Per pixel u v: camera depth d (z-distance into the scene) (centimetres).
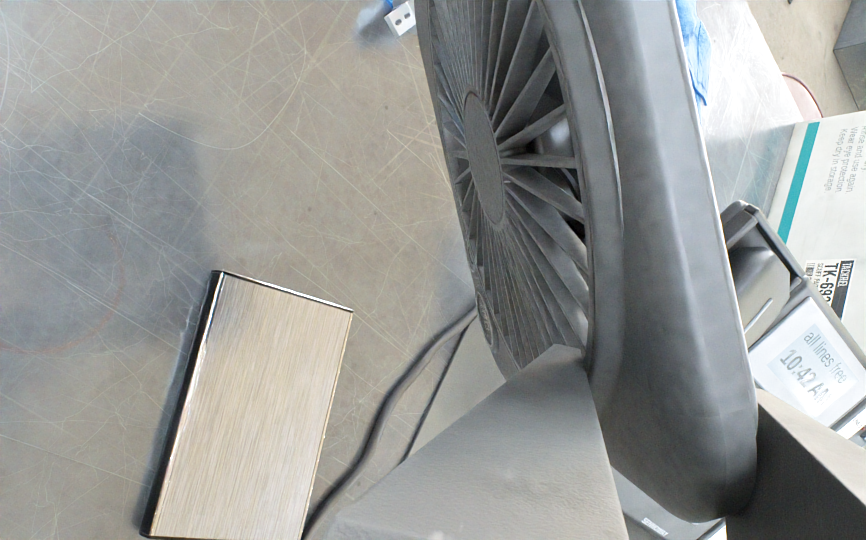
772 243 42.3
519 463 7.6
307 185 37.8
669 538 53.6
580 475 7.6
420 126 42.9
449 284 44.1
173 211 33.3
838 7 333.5
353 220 39.7
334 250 38.8
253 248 35.8
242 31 35.6
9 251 29.0
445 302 43.9
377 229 40.7
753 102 69.7
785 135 74.0
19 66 29.3
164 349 32.9
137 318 32.2
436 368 43.3
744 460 11.0
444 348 43.8
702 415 10.9
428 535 5.7
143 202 32.4
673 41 10.6
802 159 72.1
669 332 11.0
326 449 38.3
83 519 30.6
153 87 32.8
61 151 30.3
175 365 33.2
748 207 41.1
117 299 31.6
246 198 35.6
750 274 40.4
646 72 10.5
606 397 14.1
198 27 34.2
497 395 9.9
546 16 11.7
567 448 8.4
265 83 36.4
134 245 32.1
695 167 10.7
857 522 8.5
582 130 11.4
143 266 32.4
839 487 9.1
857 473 9.6
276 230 36.6
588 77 11.2
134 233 32.1
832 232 65.3
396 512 6.0
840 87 333.4
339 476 38.8
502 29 14.8
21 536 29.1
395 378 41.3
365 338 40.1
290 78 37.3
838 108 331.5
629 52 10.6
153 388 32.6
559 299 14.7
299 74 37.7
